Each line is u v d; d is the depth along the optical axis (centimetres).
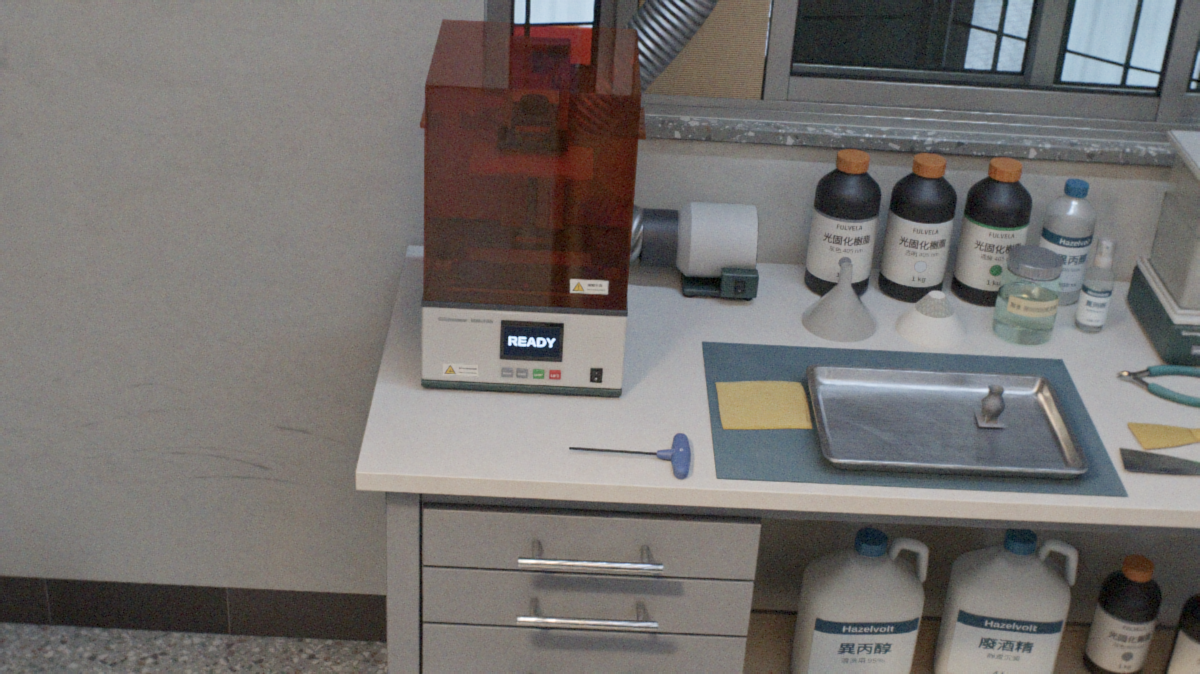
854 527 265.9
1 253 242.7
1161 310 220.7
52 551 268.7
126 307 247.0
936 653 250.7
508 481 188.6
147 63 228.6
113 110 232.0
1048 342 224.2
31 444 258.8
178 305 246.8
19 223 240.4
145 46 227.4
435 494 194.3
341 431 257.4
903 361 216.8
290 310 247.2
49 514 265.2
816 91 233.8
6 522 266.0
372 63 228.6
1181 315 216.9
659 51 211.9
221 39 227.0
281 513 264.9
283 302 246.6
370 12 225.1
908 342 222.0
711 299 229.8
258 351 250.6
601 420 200.6
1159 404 211.2
